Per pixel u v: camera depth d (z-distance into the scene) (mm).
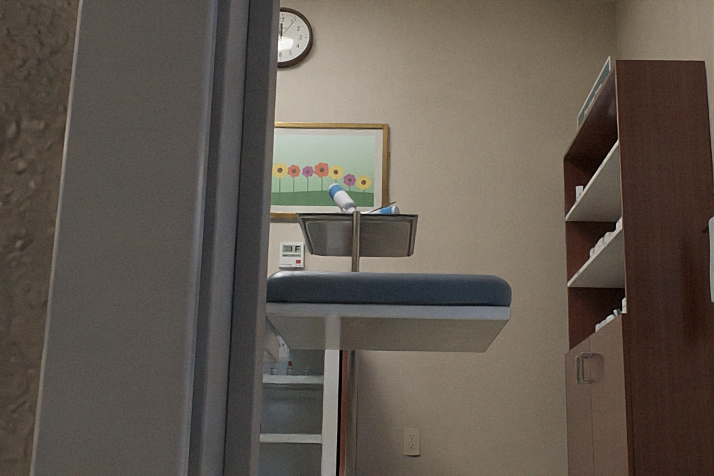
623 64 3270
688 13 3459
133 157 388
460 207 4362
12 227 396
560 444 4094
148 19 403
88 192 385
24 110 408
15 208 398
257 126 455
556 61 4529
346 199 2871
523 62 4531
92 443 361
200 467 370
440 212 4359
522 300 4251
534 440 4100
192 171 386
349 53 4561
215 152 402
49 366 368
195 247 379
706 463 2940
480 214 4352
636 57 4182
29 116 408
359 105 4495
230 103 422
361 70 4539
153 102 394
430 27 4586
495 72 4522
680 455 2947
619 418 3063
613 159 3366
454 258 4304
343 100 4503
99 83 397
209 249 392
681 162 3179
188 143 389
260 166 451
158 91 395
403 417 4136
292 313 2008
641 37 4104
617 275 3840
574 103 4475
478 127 4456
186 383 366
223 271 411
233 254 437
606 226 4142
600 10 4589
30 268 391
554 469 4069
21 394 379
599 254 3504
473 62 4536
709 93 3218
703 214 3134
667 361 3019
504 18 4589
